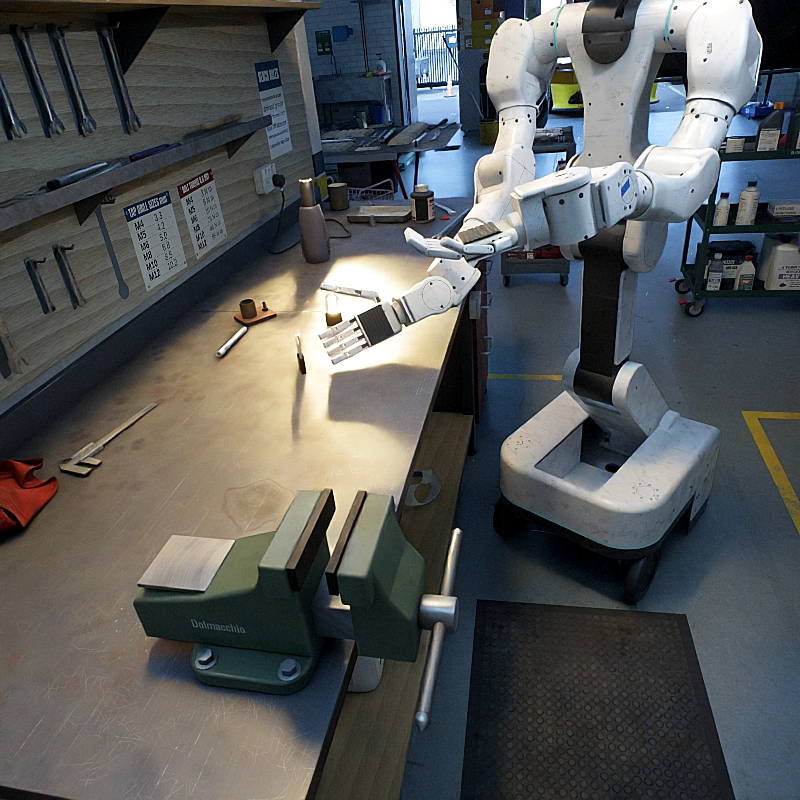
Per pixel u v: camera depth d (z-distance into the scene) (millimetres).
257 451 1105
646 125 1399
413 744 1549
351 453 1075
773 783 1403
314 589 695
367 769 1309
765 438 2493
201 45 1740
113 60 1369
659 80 4255
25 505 988
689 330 3366
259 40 2084
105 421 1241
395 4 9869
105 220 1383
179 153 1431
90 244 1340
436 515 1969
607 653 1709
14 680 735
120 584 855
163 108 1578
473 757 1500
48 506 1019
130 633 781
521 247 4079
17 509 973
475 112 9461
